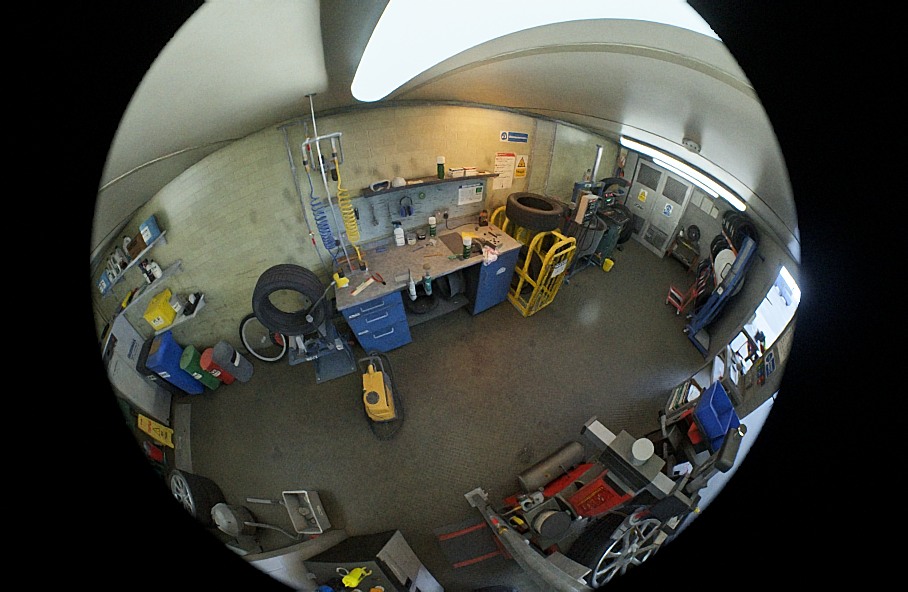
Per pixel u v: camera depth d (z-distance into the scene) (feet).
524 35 0.699
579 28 0.426
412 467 3.661
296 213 4.462
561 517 1.285
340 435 4.136
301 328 4.535
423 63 0.714
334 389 5.265
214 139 1.487
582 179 9.534
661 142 2.489
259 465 2.500
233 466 1.940
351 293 4.658
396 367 6.082
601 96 1.535
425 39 0.446
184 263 2.821
